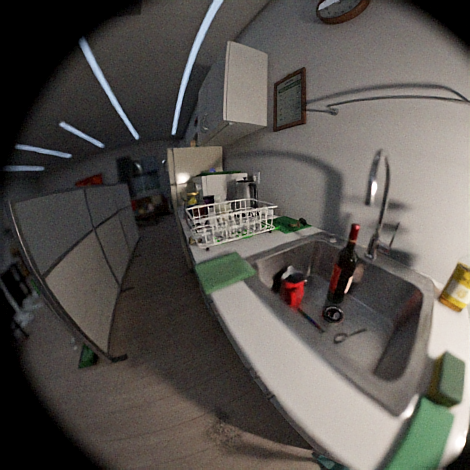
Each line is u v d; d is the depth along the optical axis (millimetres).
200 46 667
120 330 847
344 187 575
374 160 257
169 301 1285
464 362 80
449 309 218
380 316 432
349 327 414
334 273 482
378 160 252
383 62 207
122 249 1602
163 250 2247
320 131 563
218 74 565
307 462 266
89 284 682
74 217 586
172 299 1316
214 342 969
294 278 550
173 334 969
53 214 340
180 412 467
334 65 345
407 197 377
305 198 773
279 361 199
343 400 132
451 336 155
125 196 2009
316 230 719
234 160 1307
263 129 860
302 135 648
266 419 511
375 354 312
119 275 1318
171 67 863
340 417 110
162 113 2049
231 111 656
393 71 205
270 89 674
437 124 198
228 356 879
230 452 316
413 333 214
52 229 334
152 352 780
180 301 1307
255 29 466
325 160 603
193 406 524
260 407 577
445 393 63
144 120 2041
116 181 3350
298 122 617
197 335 1003
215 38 601
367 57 233
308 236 640
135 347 766
